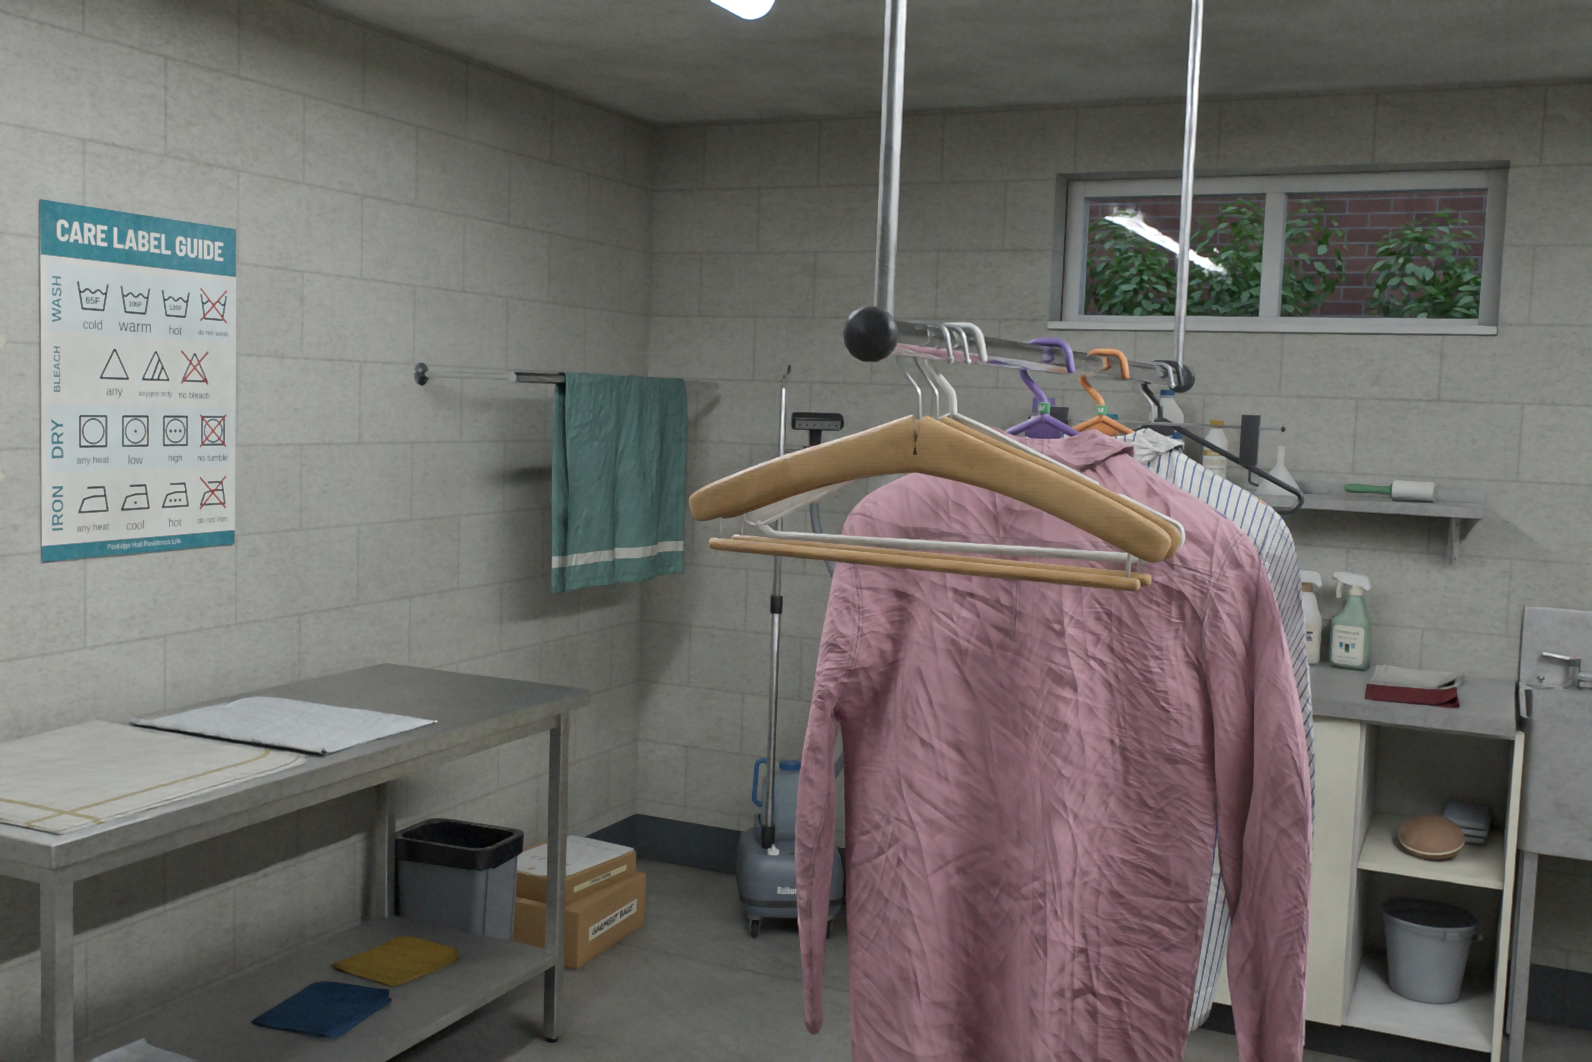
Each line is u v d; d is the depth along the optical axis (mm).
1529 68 3785
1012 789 1663
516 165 4314
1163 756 1593
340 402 3726
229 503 3415
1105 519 1230
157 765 2771
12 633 2940
